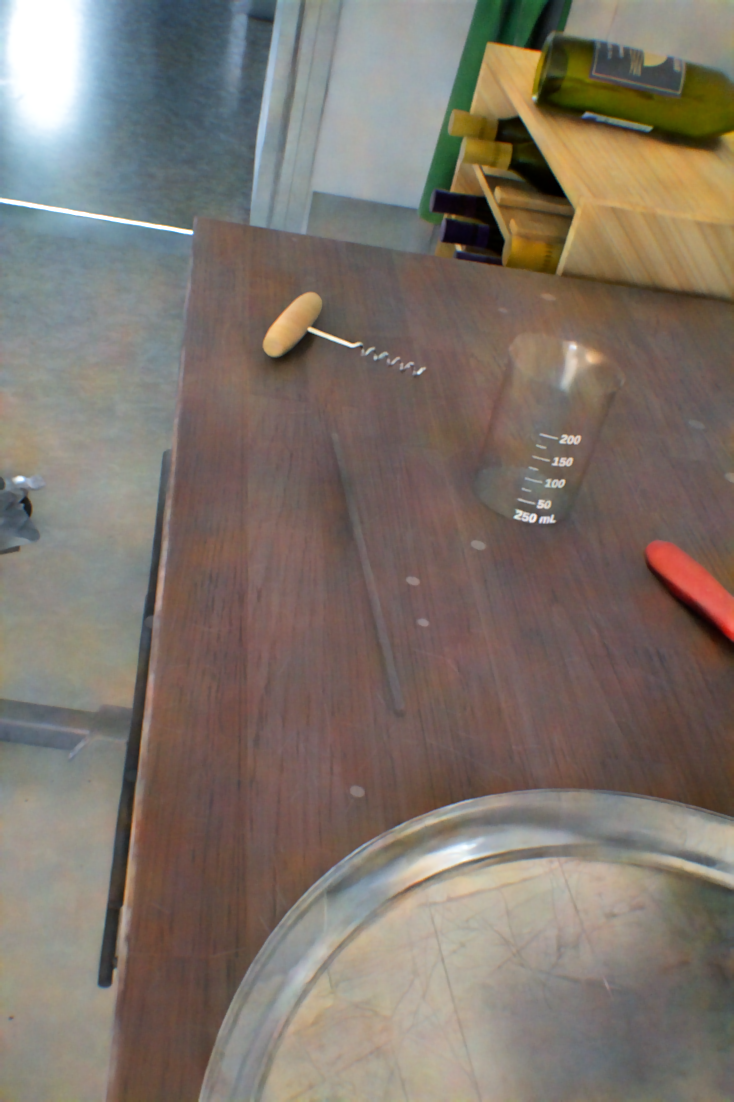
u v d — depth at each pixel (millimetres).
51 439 2398
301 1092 416
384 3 2927
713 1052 463
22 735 1655
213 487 707
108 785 1709
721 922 516
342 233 3253
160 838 492
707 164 1279
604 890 516
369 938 472
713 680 654
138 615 2019
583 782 569
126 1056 415
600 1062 449
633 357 986
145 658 953
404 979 460
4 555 2076
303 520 698
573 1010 465
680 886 527
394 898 489
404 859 492
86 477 2316
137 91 4325
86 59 4503
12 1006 1416
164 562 640
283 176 3144
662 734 609
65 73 4316
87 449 2395
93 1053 1389
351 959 462
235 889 479
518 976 472
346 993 450
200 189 3679
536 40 2494
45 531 2153
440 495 752
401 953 469
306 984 449
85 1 5162
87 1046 1394
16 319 2771
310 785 532
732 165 1295
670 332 1045
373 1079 425
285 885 485
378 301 974
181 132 4068
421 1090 425
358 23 2949
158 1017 428
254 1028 419
